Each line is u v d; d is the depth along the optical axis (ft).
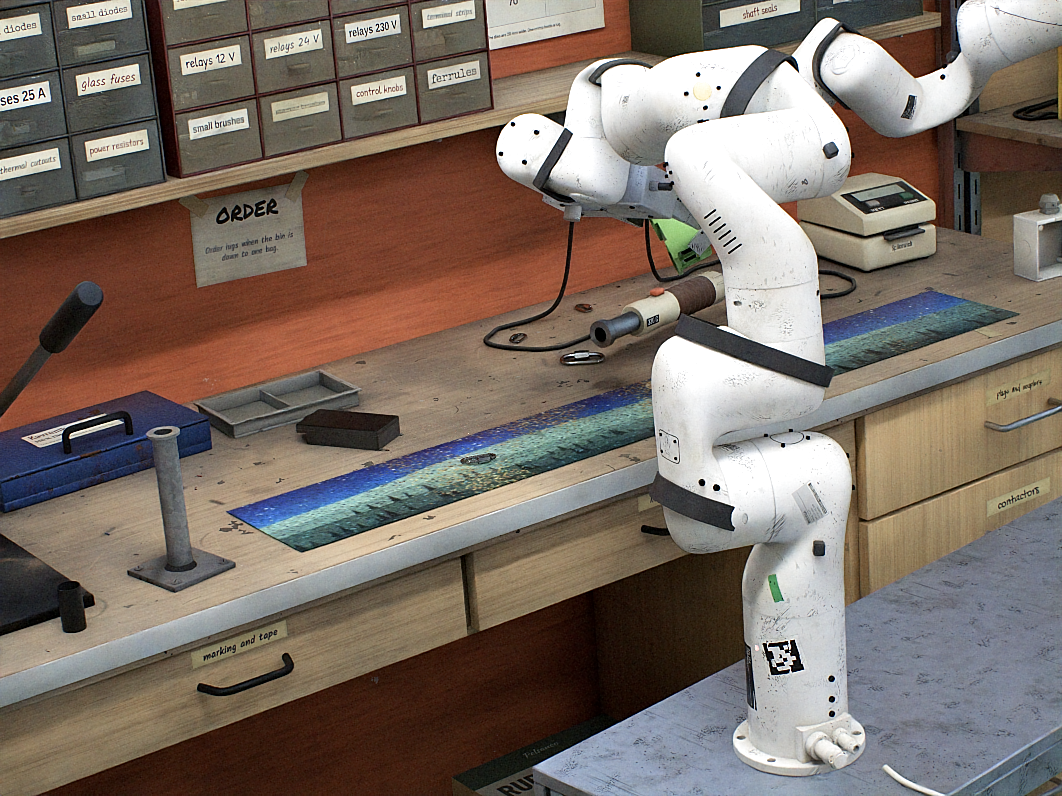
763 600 6.877
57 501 8.442
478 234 10.176
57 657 7.142
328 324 9.812
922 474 9.383
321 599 7.689
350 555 7.746
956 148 11.633
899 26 10.630
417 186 9.926
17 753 7.189
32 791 7.251
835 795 6.847
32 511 8.362
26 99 8.178
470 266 10.189
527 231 10.334
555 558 8.331
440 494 8.209
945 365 9.251
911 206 10.480
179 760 9.853
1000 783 6.992
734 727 7.309
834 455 6.793
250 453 8.782
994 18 8.156
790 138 6.748
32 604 7.446
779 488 6.708
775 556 6.876
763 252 6.590
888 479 9.268
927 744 7.105
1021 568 8.310
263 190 9.473
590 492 8.277
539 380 9.357
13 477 8.348
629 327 9.394
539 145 7.911
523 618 10.827
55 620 7.408
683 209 8.559
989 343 9.398
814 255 6.682
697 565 10.203
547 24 10.120
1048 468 9.854
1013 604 8.025
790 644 6.886
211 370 9.519
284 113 8.820
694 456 6.617
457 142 9.999
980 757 7.000
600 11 10.278
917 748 7.085
